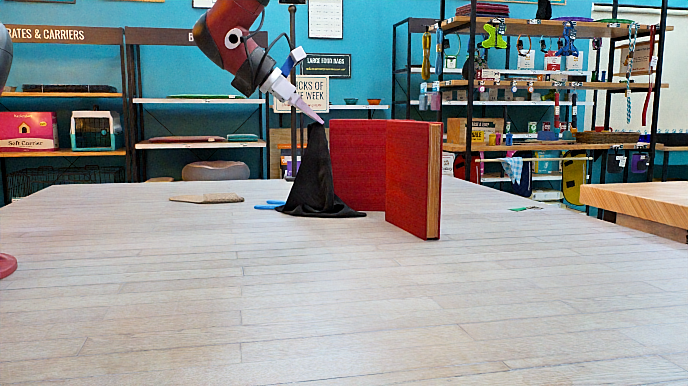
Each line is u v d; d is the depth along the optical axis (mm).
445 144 3523
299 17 4959
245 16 1119
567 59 5250
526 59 5121
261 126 4978
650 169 3607
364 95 5202
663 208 1067
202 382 470
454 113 5435
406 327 590
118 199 1435
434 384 467
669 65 5979
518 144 3463
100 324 597
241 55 1151
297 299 677
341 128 1249
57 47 4552
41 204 1357
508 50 4966
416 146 998
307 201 1241
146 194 1521
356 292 704
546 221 1157
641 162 3518
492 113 5527
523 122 5620
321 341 554
